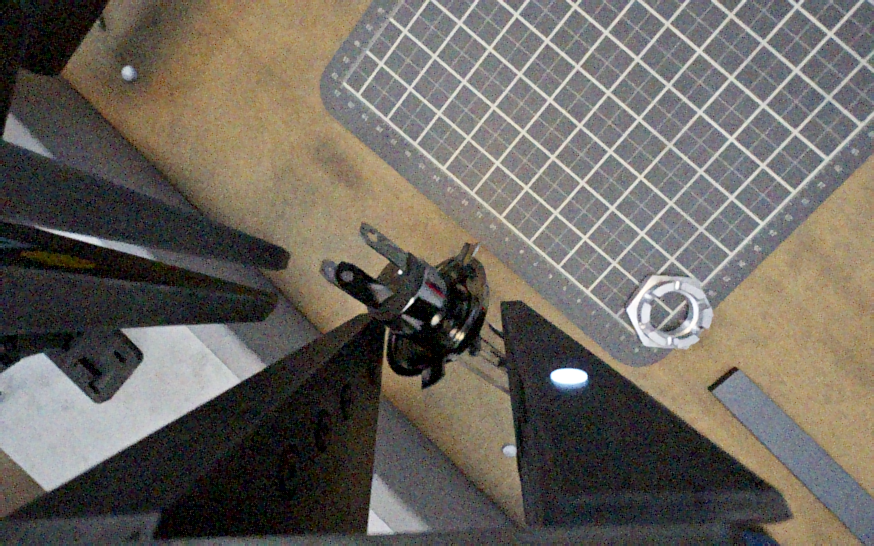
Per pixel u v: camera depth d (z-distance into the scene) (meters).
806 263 0.267
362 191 0.295
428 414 0.310
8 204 0.072
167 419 0.439
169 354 0.429
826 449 0.279
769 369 0.277
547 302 0.289
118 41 0.303
